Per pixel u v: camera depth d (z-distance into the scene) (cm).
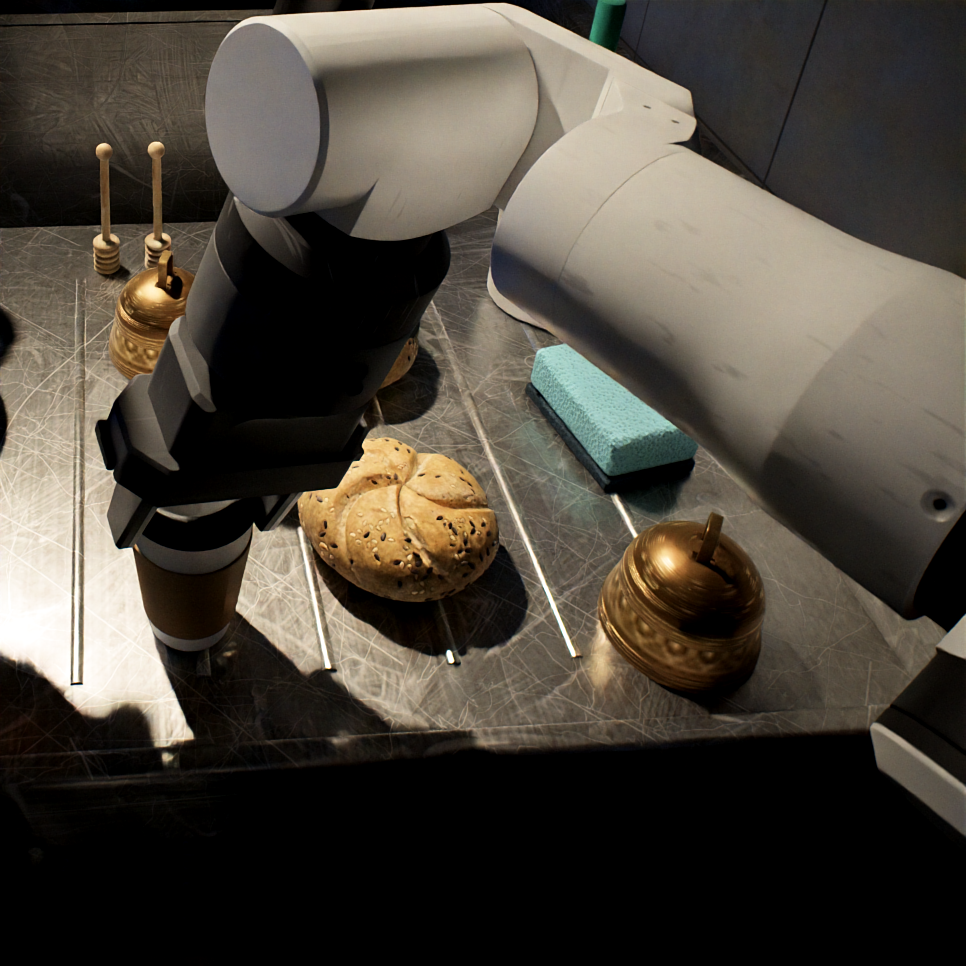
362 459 61.9
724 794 55.2
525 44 38.1
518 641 58.2
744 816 61.1
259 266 39.8
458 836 112.5
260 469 47.6
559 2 98.3
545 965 114.4
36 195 140.5
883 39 60.9
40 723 54.2
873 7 61.6
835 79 64.9
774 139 71.1
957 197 55.9
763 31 71.9
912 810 60.3
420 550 58.1
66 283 84.3
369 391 43.4
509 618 59.4
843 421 23.9
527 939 119.4
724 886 65.3
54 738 53.5
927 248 58.0
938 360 23.3
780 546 63.6
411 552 57.7
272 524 54.8
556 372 70.4
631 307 28.2
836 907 67.0
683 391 27.4
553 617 59.5
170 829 53.6
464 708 55.0
